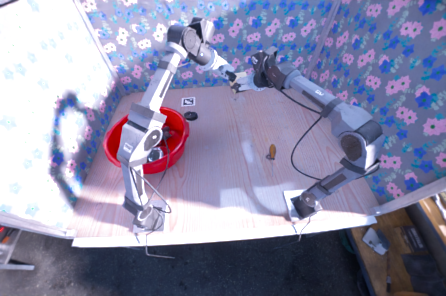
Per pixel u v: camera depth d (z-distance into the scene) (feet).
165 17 2.661
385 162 2.085
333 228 2.070
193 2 2.517
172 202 2.311
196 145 2.879
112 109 3.374
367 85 2.254
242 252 3.948
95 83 2.867
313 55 3.328
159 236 2.068
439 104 1.422
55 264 3.783
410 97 1.696
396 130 1.903
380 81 2.045
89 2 2.352
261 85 1.746
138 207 1.671
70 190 2.236
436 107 1.451
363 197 2.279
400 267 2.912
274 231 2.076
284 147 2.818
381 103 2.070
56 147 2.056
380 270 2.914
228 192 2.380
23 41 1.610
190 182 2.481
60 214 2.040
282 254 3.895
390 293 2.690
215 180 2.492
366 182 2.410
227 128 3.094
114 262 3.842
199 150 2.817
